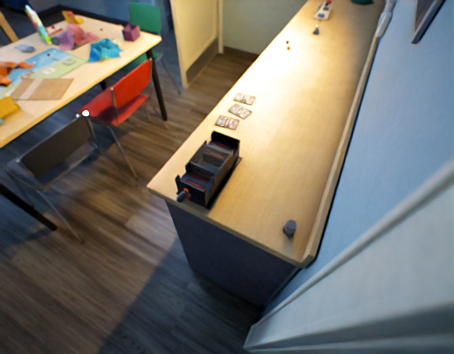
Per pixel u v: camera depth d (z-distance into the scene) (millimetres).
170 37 3440
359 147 625
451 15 365
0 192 1237
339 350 279
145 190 1844
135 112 2415
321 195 750
